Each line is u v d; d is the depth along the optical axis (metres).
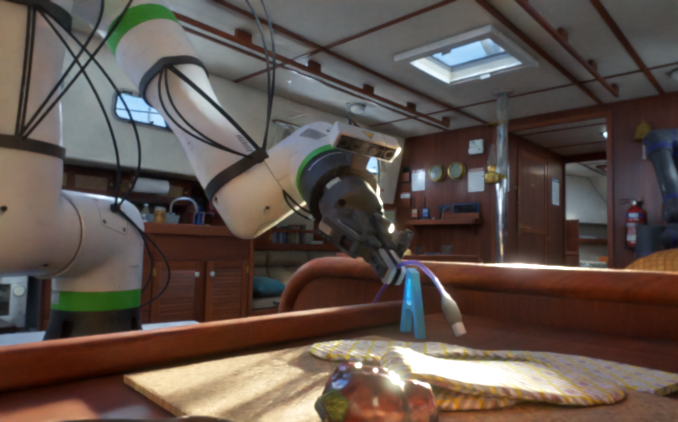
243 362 0.319
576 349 0.413
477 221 4.163
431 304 0.651
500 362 0.295
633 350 0.414
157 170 3.055
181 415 0.225
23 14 0.616
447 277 0.624
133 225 0.798
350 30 2.511
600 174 6.883
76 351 0.282
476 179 4.312
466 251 4.336
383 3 2.231
